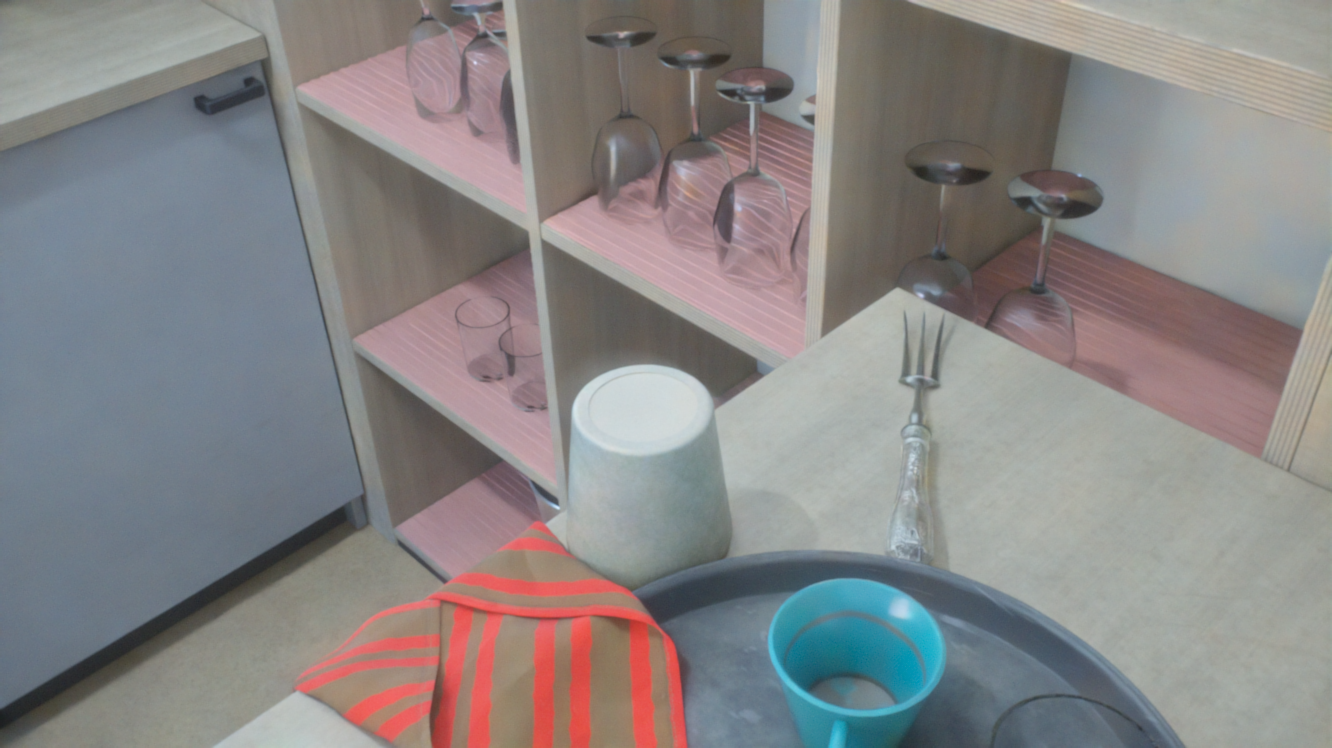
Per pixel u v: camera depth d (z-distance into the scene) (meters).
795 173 1.372
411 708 0.649
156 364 1.682
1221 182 1.128
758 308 1.181
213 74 1.543
